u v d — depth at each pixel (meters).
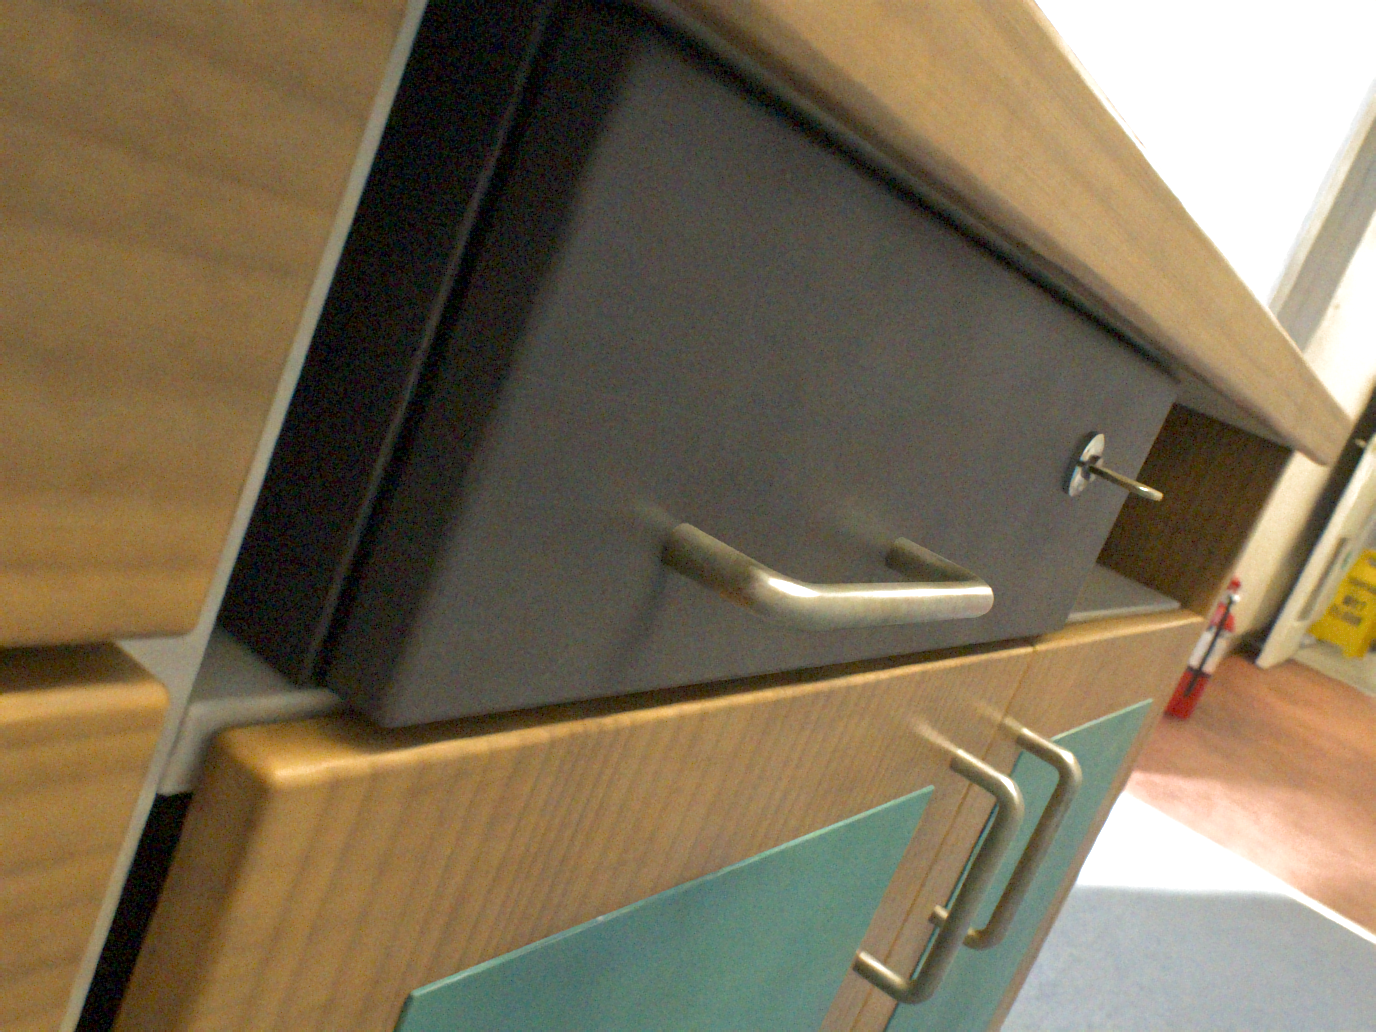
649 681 0.287
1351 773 3.807
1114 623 0.717
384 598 0.219
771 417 0.278
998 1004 0.939
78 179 0.136
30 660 0.169
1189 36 2.508
